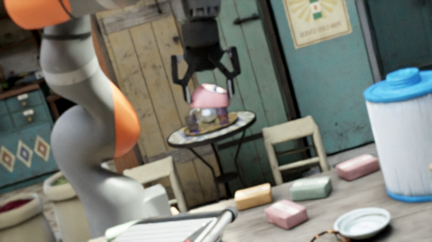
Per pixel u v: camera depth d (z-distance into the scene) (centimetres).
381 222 108.2
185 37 125.7
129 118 166.5
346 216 112.0
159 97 361.0
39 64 577.8
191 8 122.4
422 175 112.3
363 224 109.9
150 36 353.3
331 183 131.9
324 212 121.9
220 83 353.6
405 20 512.6
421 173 112.2
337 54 382.1
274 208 123.5
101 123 162.2
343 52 382.1
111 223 167.1
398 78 113.1
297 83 384.6
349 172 132.8
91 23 391.1
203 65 127.4
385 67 519.3
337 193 129.2
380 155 118.3
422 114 109.7
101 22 355.1
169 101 361.7
